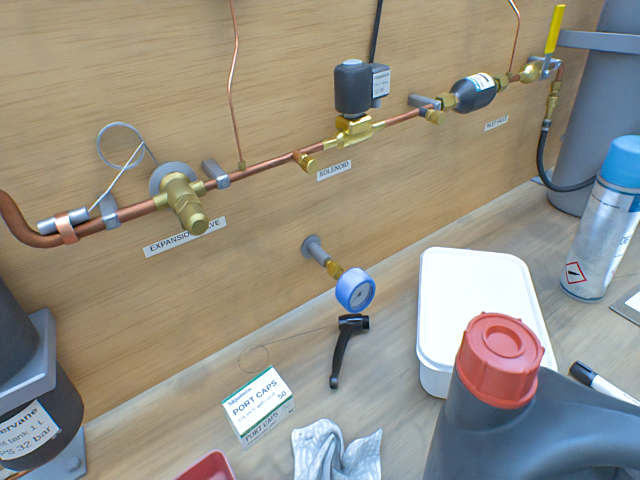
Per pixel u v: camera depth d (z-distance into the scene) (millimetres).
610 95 650
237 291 510
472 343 218
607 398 206
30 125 311
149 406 512
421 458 430
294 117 446
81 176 348
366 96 407
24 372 315
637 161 470
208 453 415
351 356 549
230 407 462
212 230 448
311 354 558
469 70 583
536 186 887
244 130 418
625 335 538
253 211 470
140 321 446
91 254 382
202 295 480
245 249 488
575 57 739
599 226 530
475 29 553
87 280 391
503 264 568
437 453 260
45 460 352
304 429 453
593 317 568
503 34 592
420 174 624
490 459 220
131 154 364
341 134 429
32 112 308
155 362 484
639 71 612
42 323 360
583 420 200
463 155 669
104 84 328
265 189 466
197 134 391
